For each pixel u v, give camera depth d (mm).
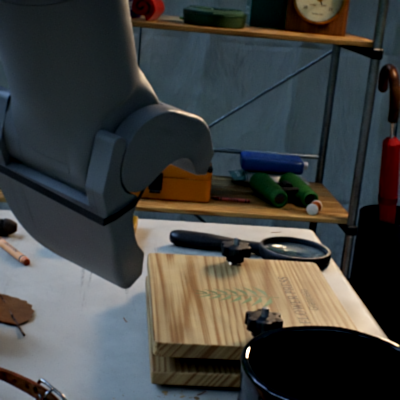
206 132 491
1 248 931
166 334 656
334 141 2407
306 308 735
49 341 716
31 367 668
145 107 437
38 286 833
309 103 2382
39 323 749
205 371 654
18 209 482
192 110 2374
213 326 679
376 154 2455
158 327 667
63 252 494
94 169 416
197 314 700
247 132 2381
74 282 853
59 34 371
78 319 766
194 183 1975
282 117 2396
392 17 2342
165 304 714
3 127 441
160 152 449
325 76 2356
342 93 2370
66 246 480
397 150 2045
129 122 425
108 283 859
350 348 571
